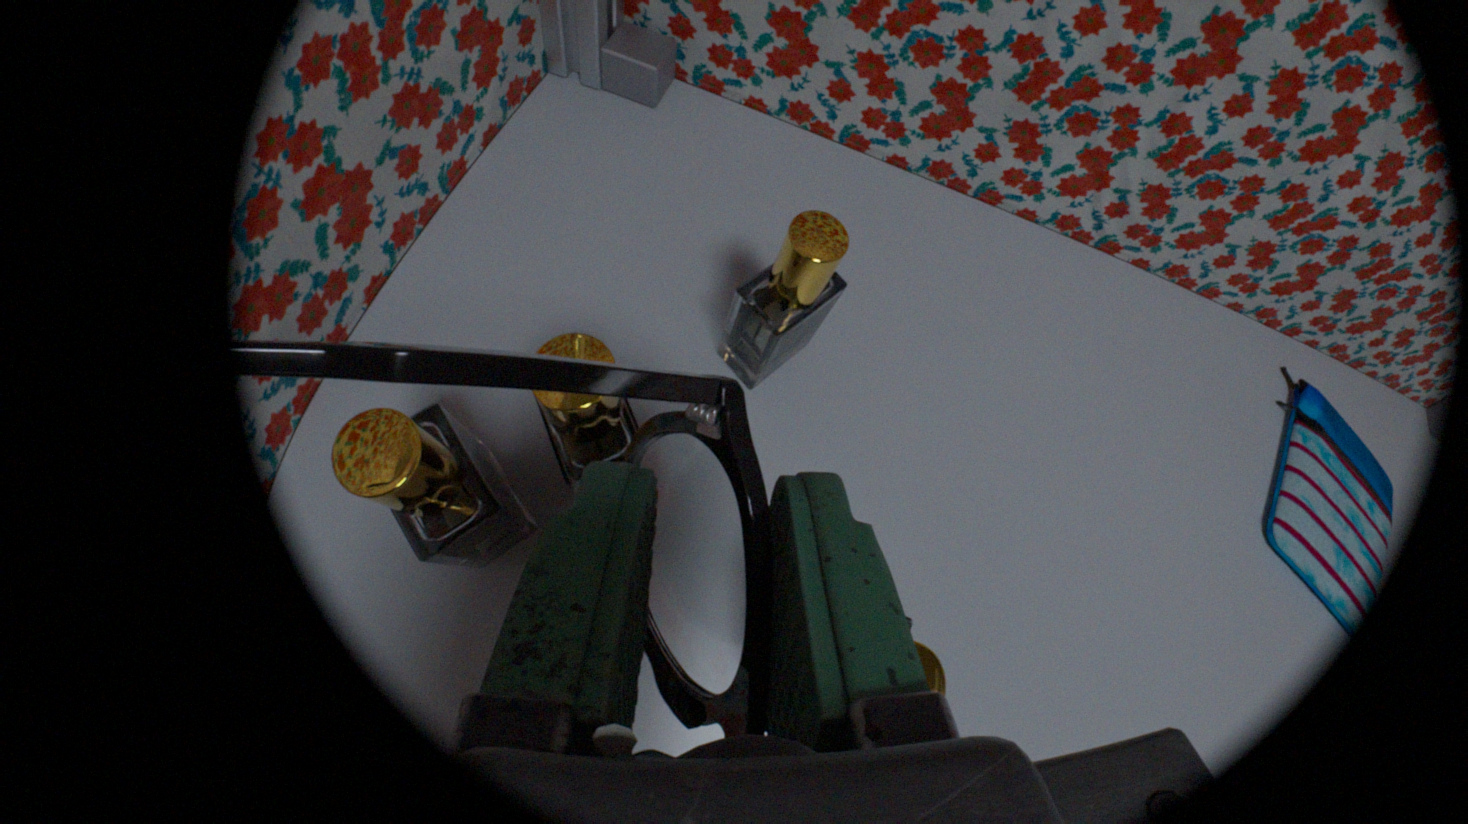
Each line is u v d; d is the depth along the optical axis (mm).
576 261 296
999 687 257
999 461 321
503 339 264
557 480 242
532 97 339
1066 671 271
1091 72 318
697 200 342
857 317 338
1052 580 294
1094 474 338
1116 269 441
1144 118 335
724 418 84
